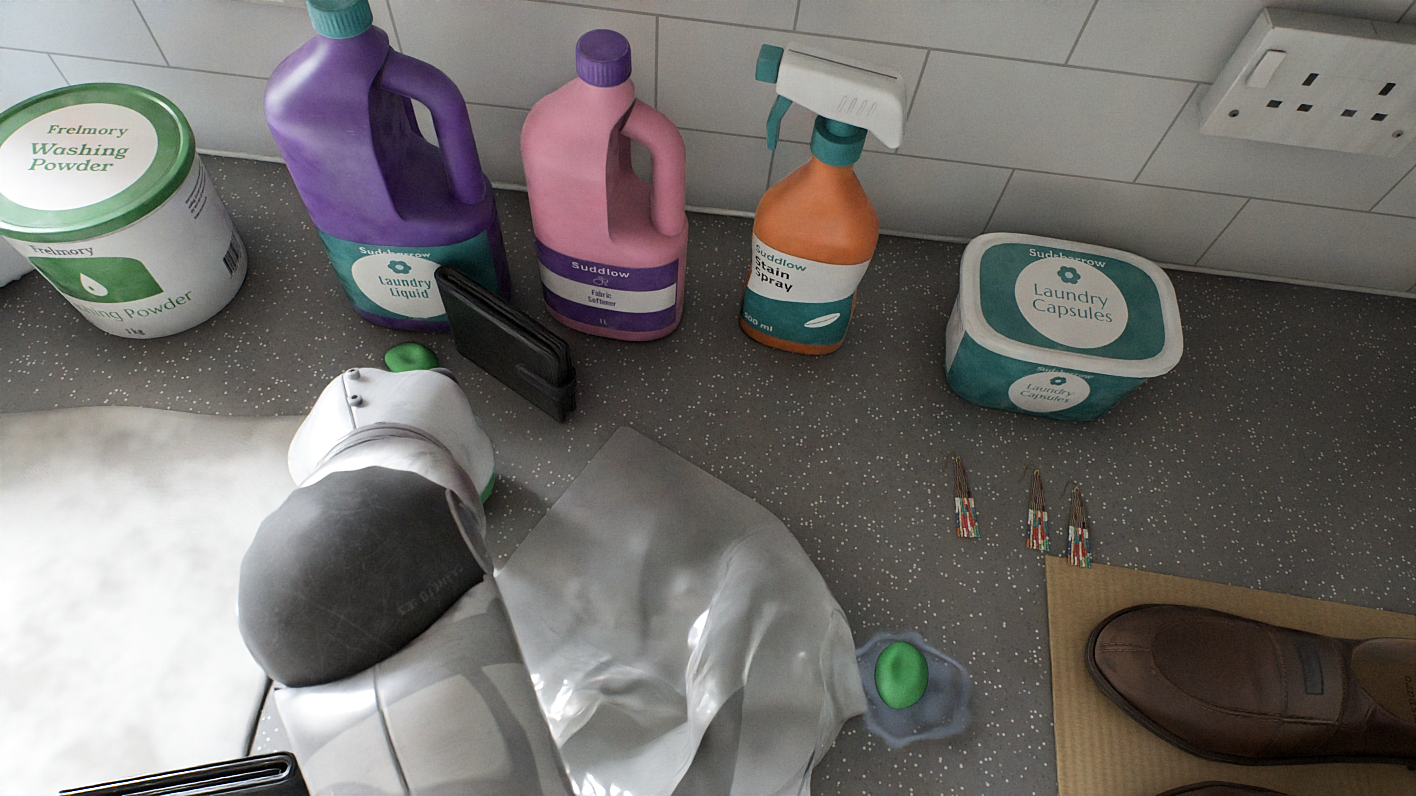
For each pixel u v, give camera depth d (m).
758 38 0.635
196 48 0.685
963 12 0.603
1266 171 0.698
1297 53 0.580
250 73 0.702
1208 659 0.564
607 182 0.591
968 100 0.665
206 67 0.700
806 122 0.696
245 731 0.539
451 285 0.610
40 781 0.517
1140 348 0.634
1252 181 0.707
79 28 0.678
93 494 0.609
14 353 0.662
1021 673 0.597
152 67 0.705
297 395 0.662
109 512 0.604
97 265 0.598
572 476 0.645
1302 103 0.612
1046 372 0.644
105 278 0.610
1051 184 0.729
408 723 0.225
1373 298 0.798
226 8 0.651
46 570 0.580
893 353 0.725
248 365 0.672
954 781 0.558
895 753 0.564
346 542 0.243
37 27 0.681
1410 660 0.582
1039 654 0.604
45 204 0.574
